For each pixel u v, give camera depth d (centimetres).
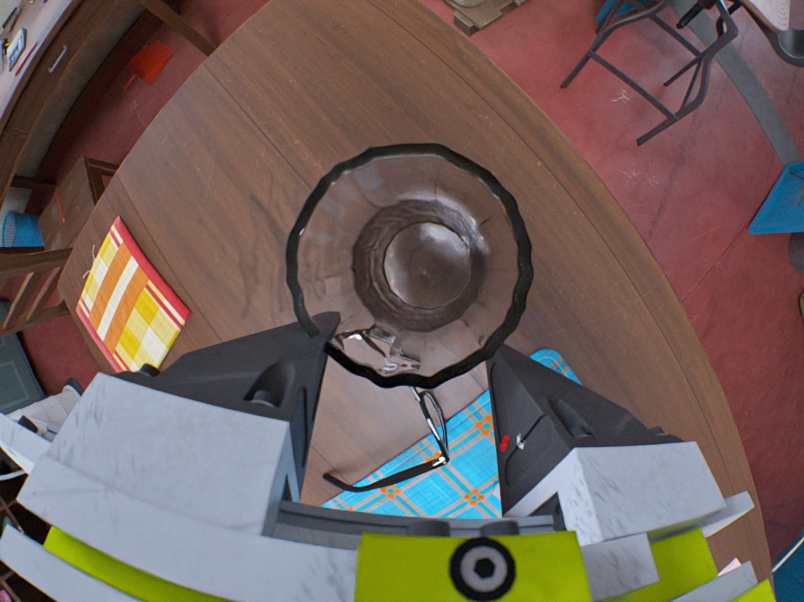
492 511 31.2
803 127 91.9
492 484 30.8
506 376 10.2
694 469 5.9
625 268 27.7
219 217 30.0
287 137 28.6
